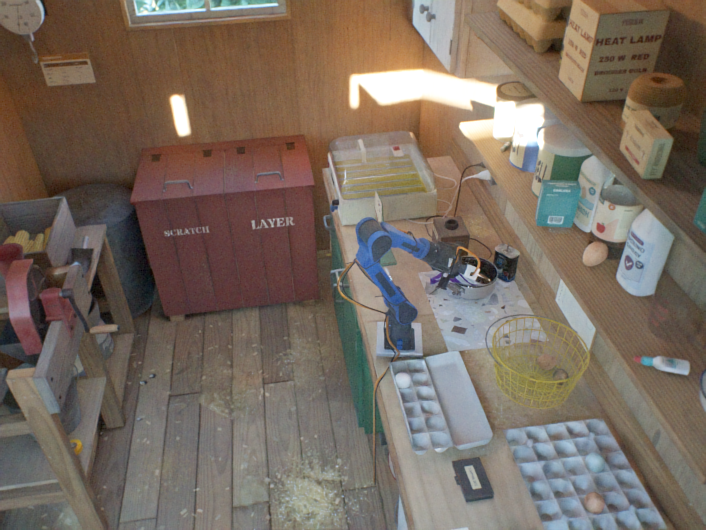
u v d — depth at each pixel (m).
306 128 3.266
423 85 3.175
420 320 1.954
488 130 1.898
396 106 3.258
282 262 3.145
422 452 1.552
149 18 2.883
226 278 3.161
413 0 2.313
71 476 2.158
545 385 1.588
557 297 1.833
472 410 1.656
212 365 3.046
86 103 3.045
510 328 1.908
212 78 3.048
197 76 3.033
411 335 1.875
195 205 2.884
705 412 1.057
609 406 1.627
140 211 2.867
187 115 3.144
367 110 3.250
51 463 2.104
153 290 3.481
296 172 2.966
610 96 1.263
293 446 2.662
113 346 3.010
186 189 2.876
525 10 1.531
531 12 1.509
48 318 2.041
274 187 2.864
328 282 3.511
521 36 1.573
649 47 1.207
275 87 3.114
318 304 3.367
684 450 1.004
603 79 1.241
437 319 1.950
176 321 3.303
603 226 1.343
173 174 2.989
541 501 1.432
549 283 1.938
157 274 3.092
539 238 1.457
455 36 1.907
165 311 3.239
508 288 2.055
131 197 2.836
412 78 3.178
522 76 1.406
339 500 2.460
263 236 3.035
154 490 2.527
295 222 3.010
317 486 2.510
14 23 2.503
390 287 1.702
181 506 2.467
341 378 2.948
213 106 3.132
